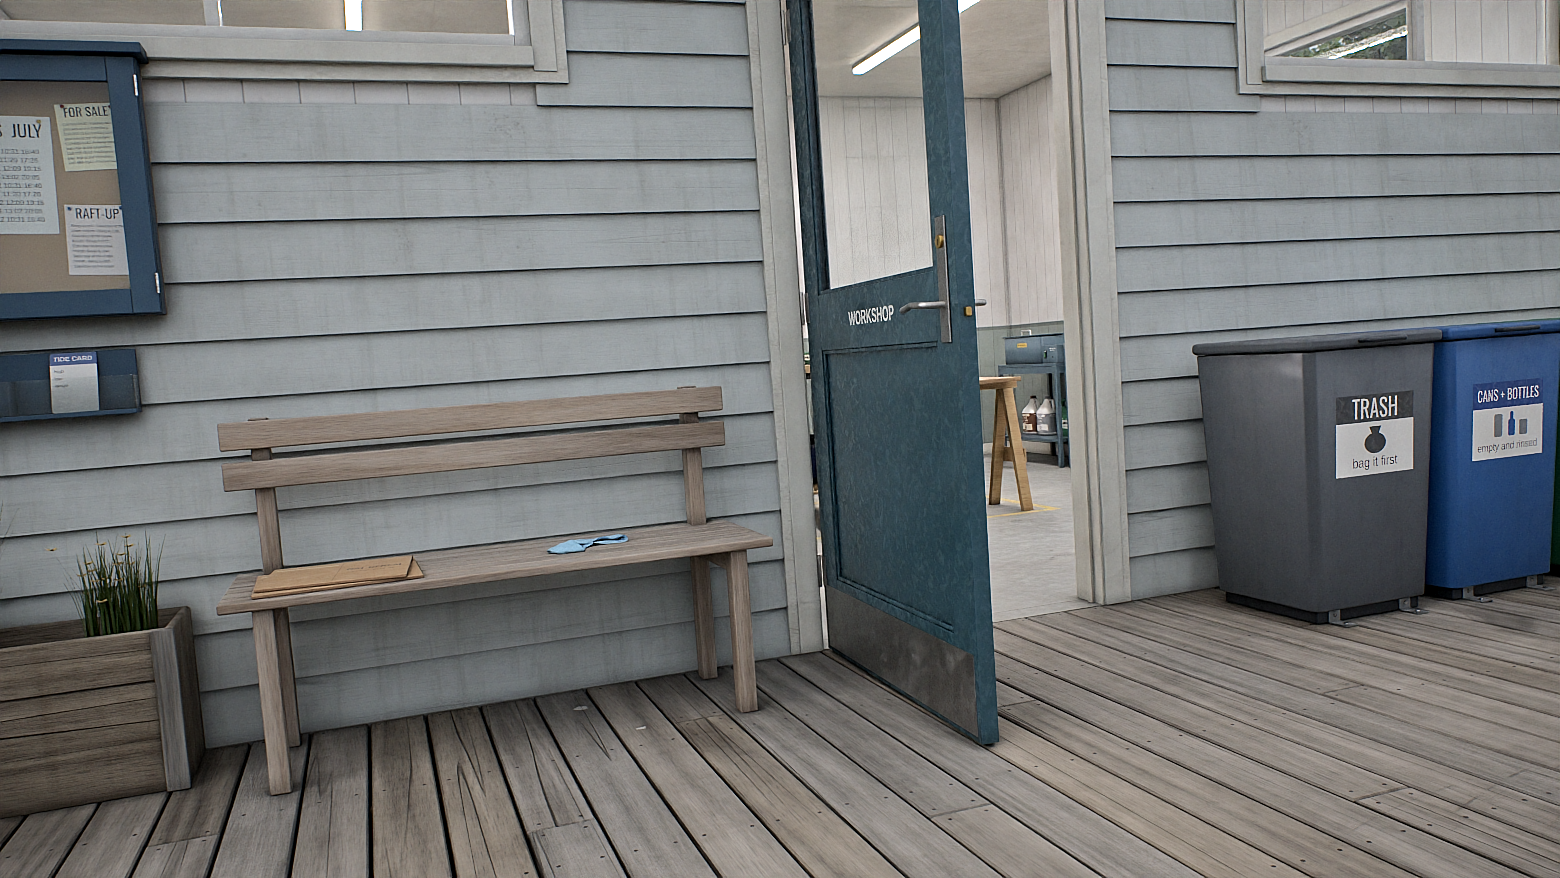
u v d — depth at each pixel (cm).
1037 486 723.1
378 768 275.6
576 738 287.8
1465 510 361.2
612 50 326.5
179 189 292.2
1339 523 344.1
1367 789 223.5
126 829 247.1
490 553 303.4
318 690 309.6
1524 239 451.5
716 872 209.5
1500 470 364.8
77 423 287.4
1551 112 454.1
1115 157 386.4
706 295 340.0
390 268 309.6
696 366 341.0
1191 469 403.2
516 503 324.8
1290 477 347.5
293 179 301.2
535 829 232.1
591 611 333.3
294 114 300.6
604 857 216.4
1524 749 238.3
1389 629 336.8
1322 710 270.7
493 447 307.2
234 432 285.8
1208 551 407.5
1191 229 397.2
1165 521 400.3
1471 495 361.5
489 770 268.9
